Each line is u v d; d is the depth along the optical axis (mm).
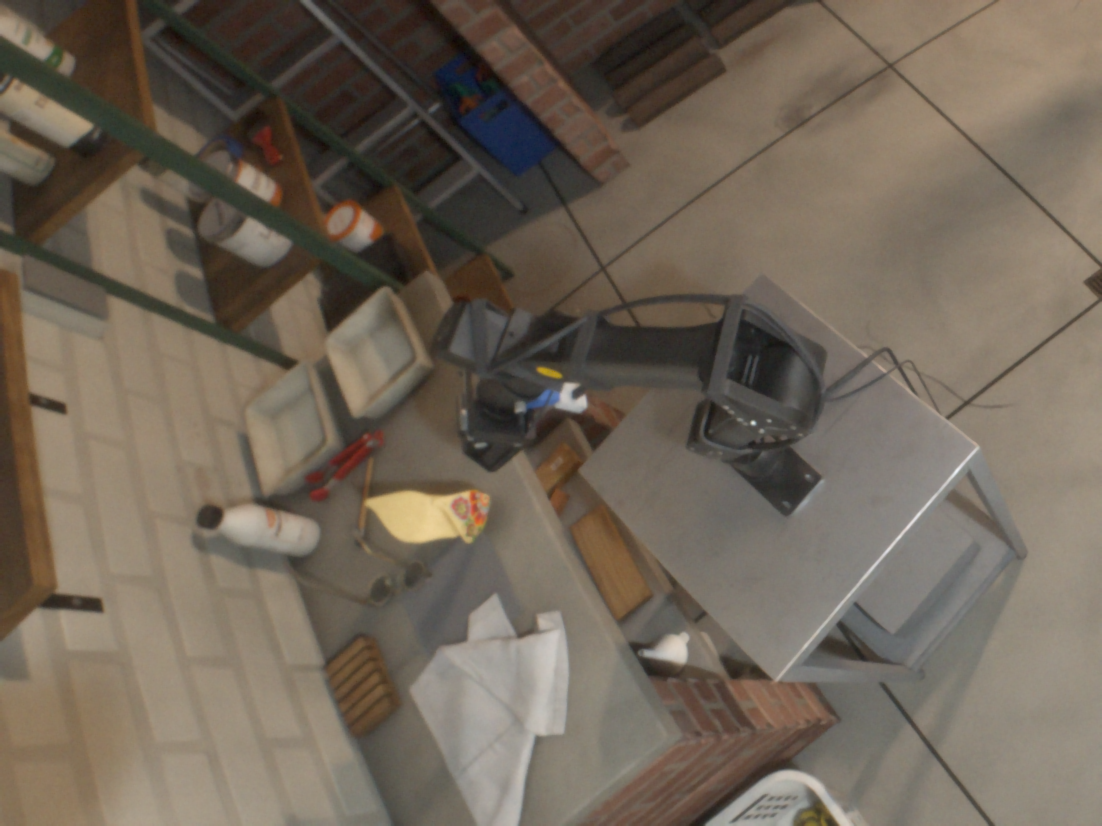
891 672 1442
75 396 820
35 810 531
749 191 2204
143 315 1016
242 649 855
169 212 1210
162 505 863
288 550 990
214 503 951
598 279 2143
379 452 1075
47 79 742
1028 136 2208
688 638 1392
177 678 743
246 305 1176
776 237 2147
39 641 618
